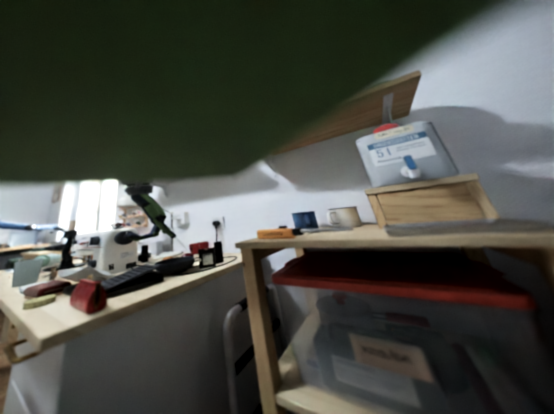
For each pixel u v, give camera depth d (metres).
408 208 0.409
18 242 2.502
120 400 0.328
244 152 0.119
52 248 1.319
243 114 0.077
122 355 0.348
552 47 0.482
